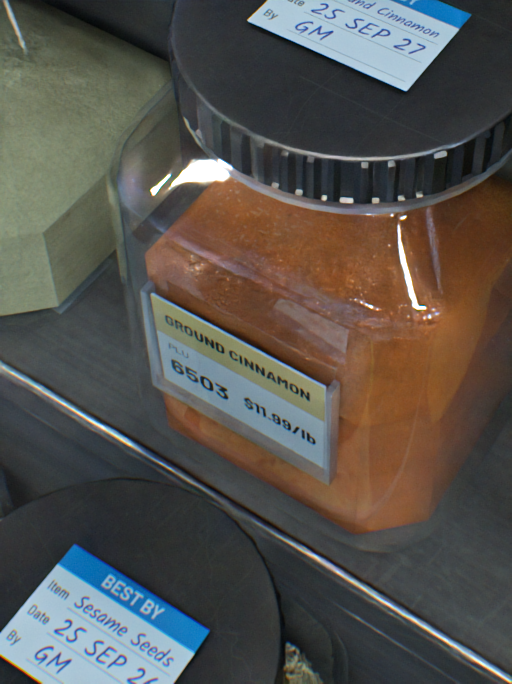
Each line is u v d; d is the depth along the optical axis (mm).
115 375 492
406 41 368
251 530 455
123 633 398
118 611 402
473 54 367
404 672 458
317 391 383
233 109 350
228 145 355
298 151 341
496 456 474
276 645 398
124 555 416
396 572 444
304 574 453
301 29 370
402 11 377
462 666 429
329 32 370
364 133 346
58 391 487
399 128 347
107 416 481
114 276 523
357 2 379
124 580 409
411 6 378
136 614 402
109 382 490
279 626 402
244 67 361
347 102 353
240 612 404
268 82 358
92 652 394
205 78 358
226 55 364
